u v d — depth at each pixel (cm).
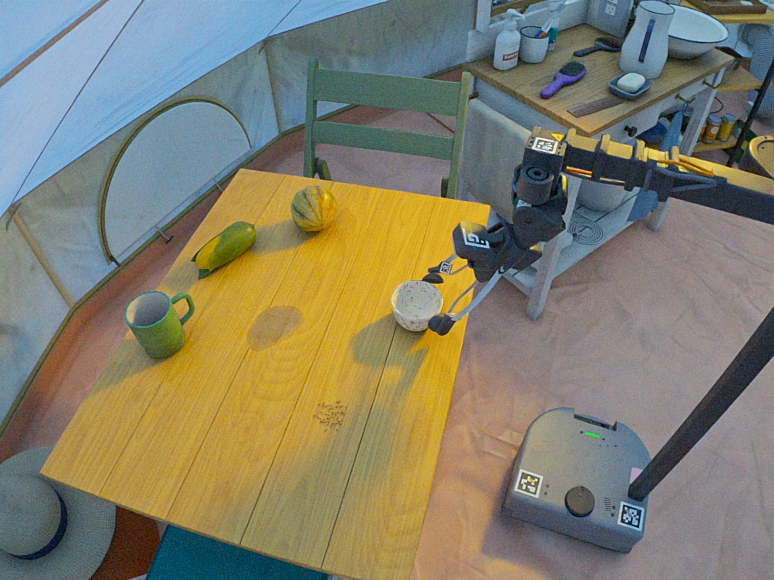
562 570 132.6
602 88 143.6
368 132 138.4
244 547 73.8
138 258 198.4
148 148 181.2
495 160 153.0
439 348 95.3
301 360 94.1
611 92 142.2
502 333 183.4
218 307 102.2
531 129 147.4
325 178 153.0
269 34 208.2
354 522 75.6
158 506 76.9
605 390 167.7
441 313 92.9
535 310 183.0
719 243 210.7
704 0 190.2
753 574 127.8
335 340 96.8
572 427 142.4
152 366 93.5
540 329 184.2
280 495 78.3
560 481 132.6
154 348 91.5
